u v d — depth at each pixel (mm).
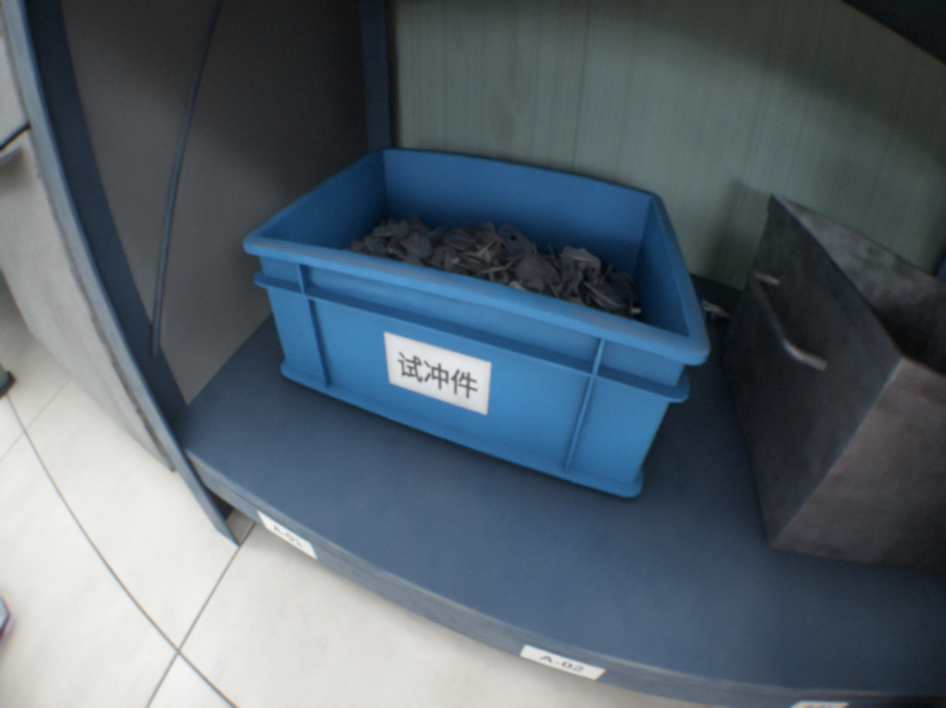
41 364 570
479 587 219
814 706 149
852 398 152
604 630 196
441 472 276
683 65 364
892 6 155
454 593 216
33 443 429
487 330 231
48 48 127
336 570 264
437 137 543
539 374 233
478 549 236
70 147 164
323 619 326
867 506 161
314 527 244
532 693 283
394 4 452
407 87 515
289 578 351
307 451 287
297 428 302
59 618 268
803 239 216
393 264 229
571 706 273
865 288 255
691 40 344
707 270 482
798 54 285
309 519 247
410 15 455
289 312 295
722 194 421
